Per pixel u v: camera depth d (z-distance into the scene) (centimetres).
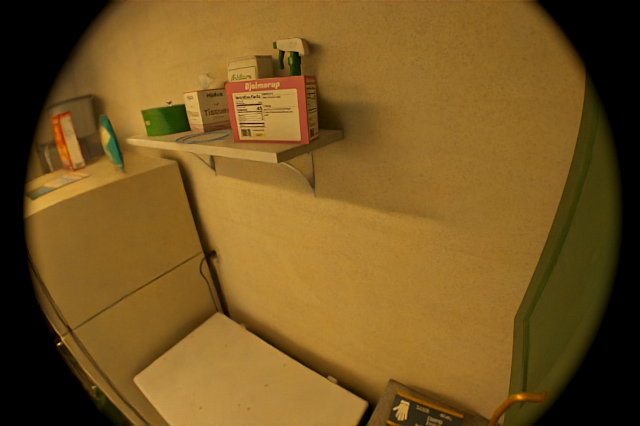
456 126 52.5
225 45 77.3
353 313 94.4
